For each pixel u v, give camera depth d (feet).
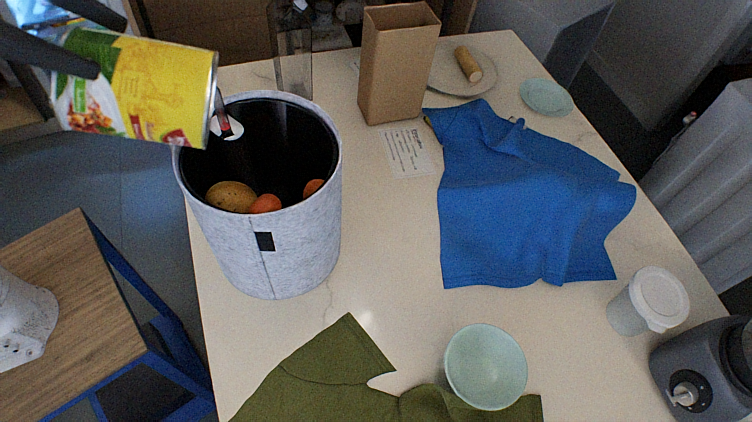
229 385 2.077
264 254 1.858
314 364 2.175
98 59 0.829
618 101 8.548
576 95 8.470
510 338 2.166
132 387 3.938
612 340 2.421
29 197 5.852
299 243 1.877
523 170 2.691
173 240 5.753
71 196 5.946
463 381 2.169
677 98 7.340
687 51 6.888
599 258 2.716
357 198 2.790
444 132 3.153
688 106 8.825
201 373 4.409
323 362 2.185
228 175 2.119
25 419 2.150
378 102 2.973
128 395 3.892
